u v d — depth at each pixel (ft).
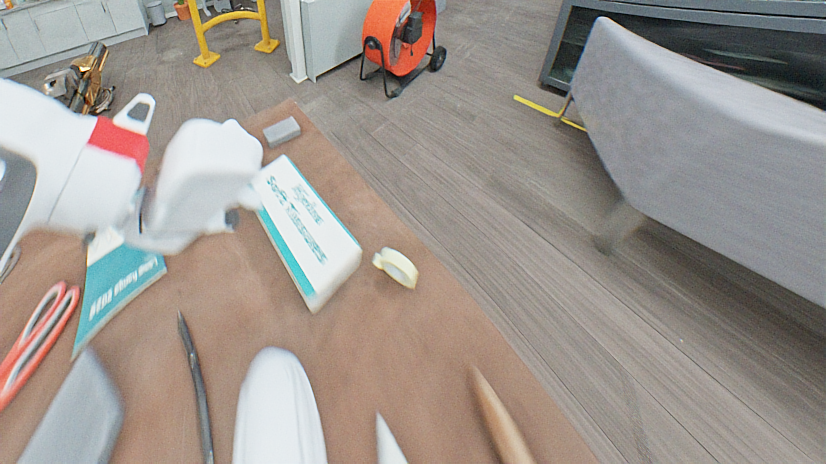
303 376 0.778
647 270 2.185
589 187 2.711
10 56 8.484
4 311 1.078
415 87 5.428
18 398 0.885
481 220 2.645
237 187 0.623
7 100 0.481
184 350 0.883
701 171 1.672
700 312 2.054
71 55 9.894
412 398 0.744
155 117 5.772
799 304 2.170
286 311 0.966
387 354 0.810
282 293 1.038
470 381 0.761
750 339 2.004
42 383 0.891
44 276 1.164
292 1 5.740
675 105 1.775
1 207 0.330
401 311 0.902
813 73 2.889
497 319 1.949
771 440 1.765
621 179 2.042
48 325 0.990
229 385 0.800
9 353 0.953
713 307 2.083
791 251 1.633
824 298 1.657
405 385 0.760
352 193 1.510
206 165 0.551
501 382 0.761
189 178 0.537
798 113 1.616
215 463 0.716
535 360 1.811
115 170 0.540
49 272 1.178
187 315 0.983
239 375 0.814
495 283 2.124
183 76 7.432
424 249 1.102
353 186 1.556
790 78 2.823
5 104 0.470
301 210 1.278
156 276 1.136
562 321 1.942
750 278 2.232
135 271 1.154
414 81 5.628
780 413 1.830
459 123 4.214
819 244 1.577
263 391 0.621
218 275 1.144
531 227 2.455
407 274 0.930
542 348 1.848
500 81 4.931
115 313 1.006
